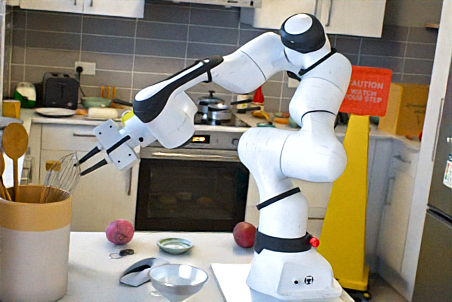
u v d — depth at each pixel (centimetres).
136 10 400.7
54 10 391.8
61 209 153.9
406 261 397.2
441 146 335.9
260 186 169.6
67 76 418.4
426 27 472.5
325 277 172.8
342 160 162.5
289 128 411.4
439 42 374.1
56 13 422.4
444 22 370.3
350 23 427.8
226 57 186.2
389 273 427.1
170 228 403.9
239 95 447.6
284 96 462.3
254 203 410.8
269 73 187.8
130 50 435.9
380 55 469.4
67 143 381.4
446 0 369.4
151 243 201.2
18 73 425.6
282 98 462.4
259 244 171.3
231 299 165.4
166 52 440.6
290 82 460.1
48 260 154.3
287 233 168.3
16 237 151.4
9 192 161.6
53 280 156.3
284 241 168.2
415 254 387.9
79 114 393.3
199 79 181.8
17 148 161.6
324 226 385.7
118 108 427.4
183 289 150.8
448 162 329.2
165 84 180.6
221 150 399.7
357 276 384.5
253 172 170.5
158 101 177.2
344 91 175.8
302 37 177.2
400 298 406.2
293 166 164.3
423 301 345.1
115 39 432.6
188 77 180.5
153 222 401.0
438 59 374.3
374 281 428.5
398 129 421.2
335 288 175.5
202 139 395.7
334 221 384.4
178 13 436.8
